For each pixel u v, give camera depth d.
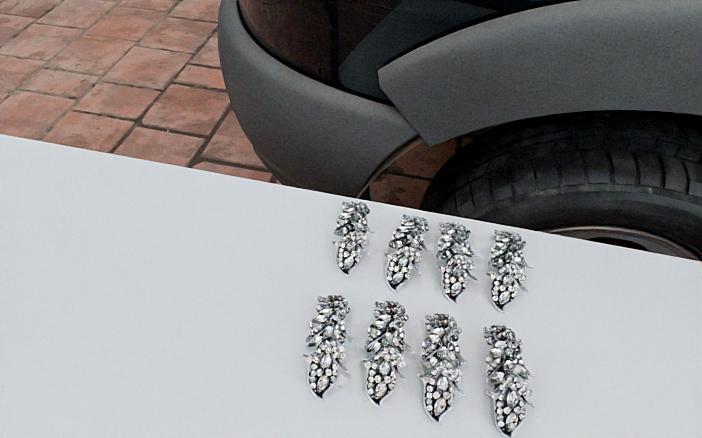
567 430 0.342
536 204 0.764
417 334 0.389
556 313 0.404
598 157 0.733
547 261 0.439
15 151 0.525
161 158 1.673
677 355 0.380
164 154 1.687
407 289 0.417
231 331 0.388
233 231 0.456
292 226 0.461
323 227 0.461
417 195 1.577
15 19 2.310
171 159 1.670
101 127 1.778
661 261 0.441
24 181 0.495
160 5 2.410
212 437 0.336
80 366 0.367
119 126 1.783
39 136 1.744
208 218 0.466
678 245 0.777
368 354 0.377
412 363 0.373
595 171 0.722
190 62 2.075
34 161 0.515
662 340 0.389
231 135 1.761
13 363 0.367
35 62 2.062
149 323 0.392
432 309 0.404
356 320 0.396
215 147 1.716
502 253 0.422
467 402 0.354
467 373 0.369
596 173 0.721
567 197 0.742
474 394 0.358
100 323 0.391
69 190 0.488
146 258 0.434
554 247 0.450
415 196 1.574
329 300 0.396
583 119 0.797
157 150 1.700
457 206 0.836
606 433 0.341
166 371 0.366
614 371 0.371
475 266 0.434
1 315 0.394
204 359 0.373
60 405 0.348
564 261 0.440
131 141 1.729
